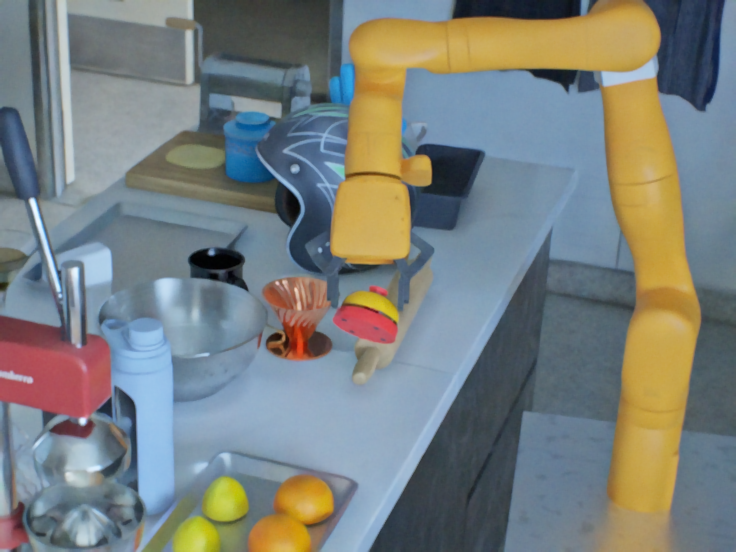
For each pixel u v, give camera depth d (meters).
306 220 2.359
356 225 1.849
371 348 2.123
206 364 1.959
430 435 2.043
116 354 1.702
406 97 4.224
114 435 1.403
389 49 1.857
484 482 2.732
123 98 5.719
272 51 6.356
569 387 3.825
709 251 4.122
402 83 1.923
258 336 2.016
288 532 1.713
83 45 5.948
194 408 2.029
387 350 2.127
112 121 5.480
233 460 1.892
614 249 4.213
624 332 4.119
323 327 2.262
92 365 1.353
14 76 4.628
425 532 2.288
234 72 2.940
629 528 2.072
